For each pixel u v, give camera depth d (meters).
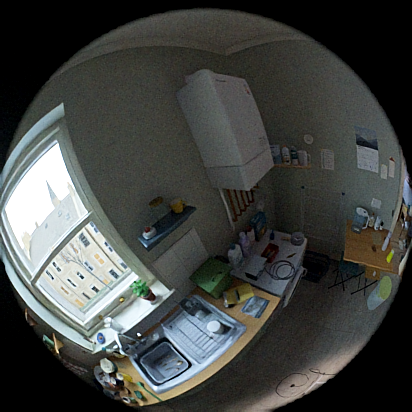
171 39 0.416
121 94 0.485
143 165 0.696
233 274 1.152
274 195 1.784
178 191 0.869
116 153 0.583
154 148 0.714
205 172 0.980
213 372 0.457
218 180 0.953
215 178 0.960
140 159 0.677
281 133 1.220
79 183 0.593
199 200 0.987
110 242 0.801
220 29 0.344
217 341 0.666
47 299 0.389
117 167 0.604
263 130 0.866
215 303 0.921
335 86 0.411
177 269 0.947
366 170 0.659
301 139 1.099
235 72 0.990
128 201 0.678
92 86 0.340
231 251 1.082
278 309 1.026
